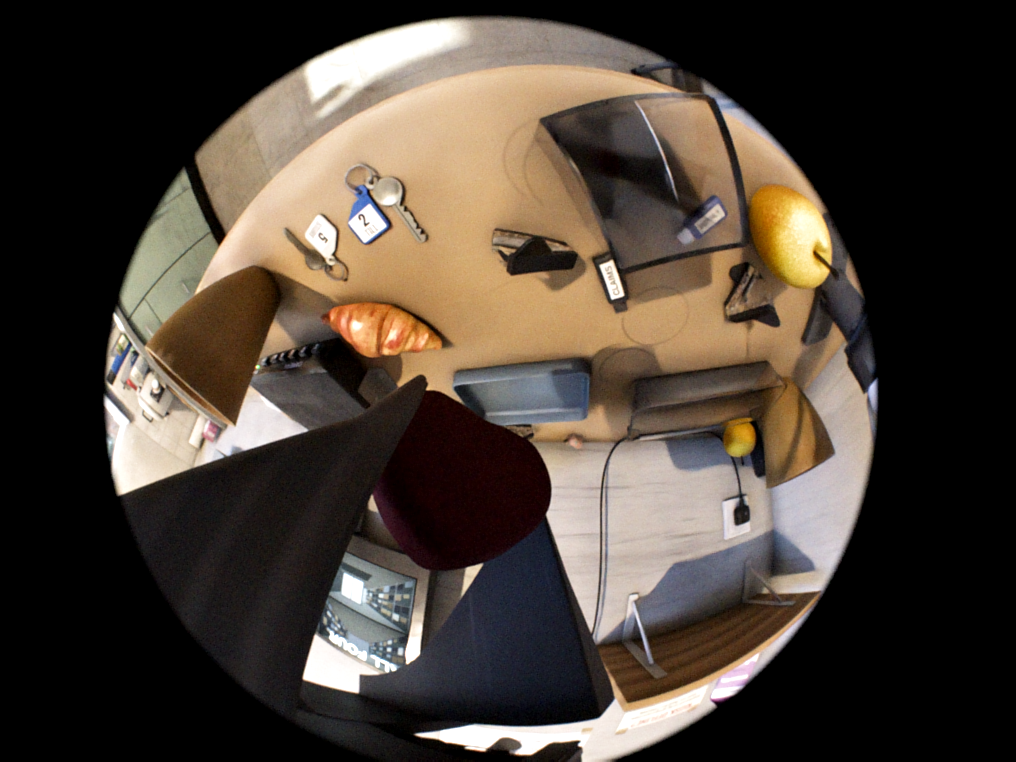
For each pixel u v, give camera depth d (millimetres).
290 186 88
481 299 198
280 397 325
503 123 72
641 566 285
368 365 301
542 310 199
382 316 195
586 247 141
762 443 251
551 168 96
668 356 215
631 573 284
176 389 405
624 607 249
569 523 363
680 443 389
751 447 246
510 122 71
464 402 309
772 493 239
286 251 144
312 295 197
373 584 279
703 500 312
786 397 155
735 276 110
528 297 190
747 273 98
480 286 186
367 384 304
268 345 277
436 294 197
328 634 210
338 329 205
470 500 51
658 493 351
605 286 158
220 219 407
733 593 170
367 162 91
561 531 358
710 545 257
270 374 256
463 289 190
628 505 355
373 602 260
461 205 126
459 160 97
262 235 120
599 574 280
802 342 112
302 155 68
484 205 125
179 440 570
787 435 140
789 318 104
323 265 163
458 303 204
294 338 260
